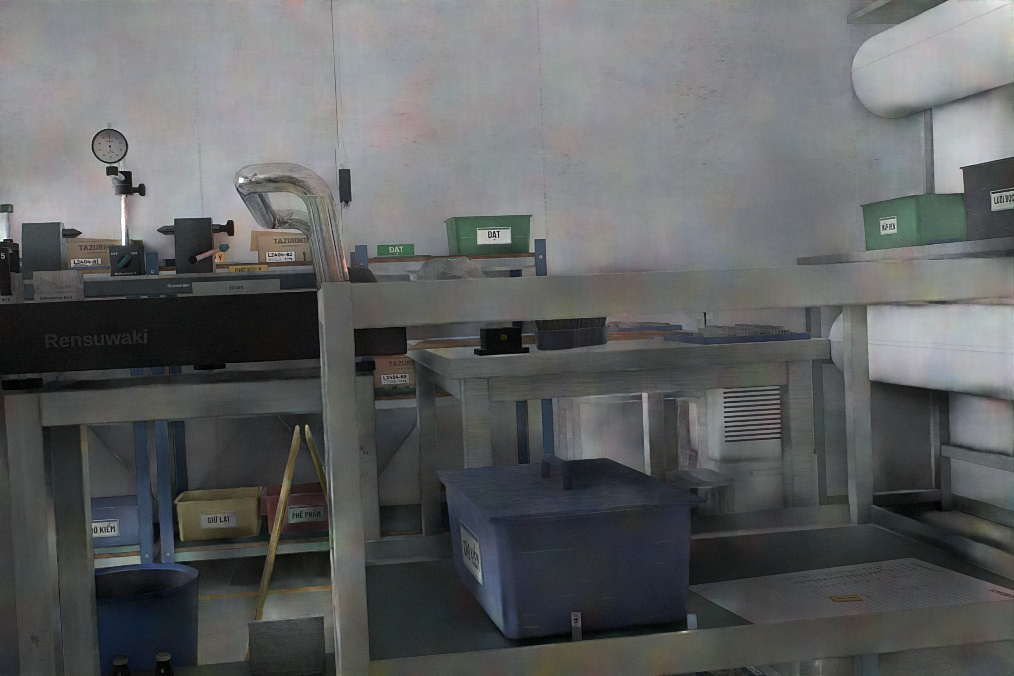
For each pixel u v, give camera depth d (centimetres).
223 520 343.3
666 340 177.0
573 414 361.1
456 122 389.4
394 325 96.5
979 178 298.0
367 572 139.9
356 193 384.4
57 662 167.9
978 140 372.0
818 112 411.3
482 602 119.7
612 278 99.5
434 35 387.3
